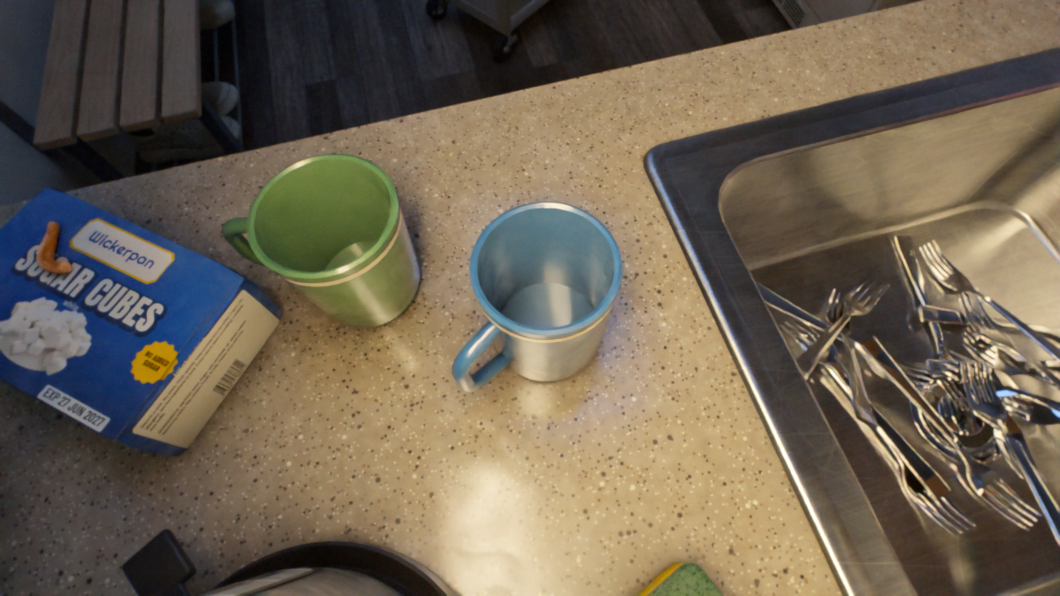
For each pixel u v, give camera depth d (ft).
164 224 1.331
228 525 1.032
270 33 5.989
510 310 1.194
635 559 0.998
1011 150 1.726
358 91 5.593
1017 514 1.517
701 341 1.181
